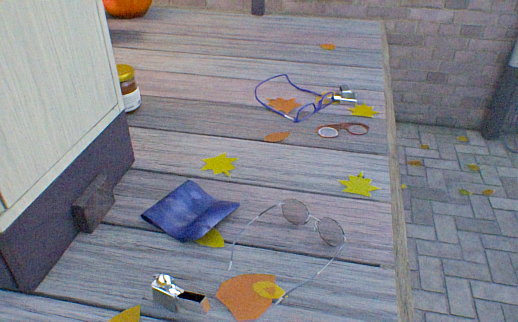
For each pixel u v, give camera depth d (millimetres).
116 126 736
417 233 2094
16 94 500
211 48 1318
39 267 579
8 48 480
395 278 599
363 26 1498
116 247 644
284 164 819
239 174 793
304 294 576
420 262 1945
